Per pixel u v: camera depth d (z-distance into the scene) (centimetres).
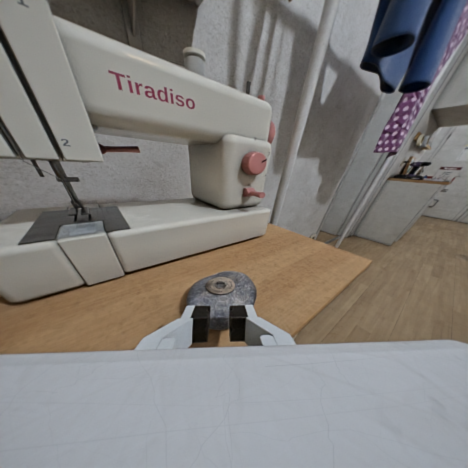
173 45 30.2
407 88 51.0
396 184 161.7
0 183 26.9
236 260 22.9
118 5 24.7
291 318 14.6
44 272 13.5
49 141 11.5
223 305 12.8
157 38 28.6
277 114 50.8
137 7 25.7
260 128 21.4
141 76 12.8
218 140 19.6
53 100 10.7
